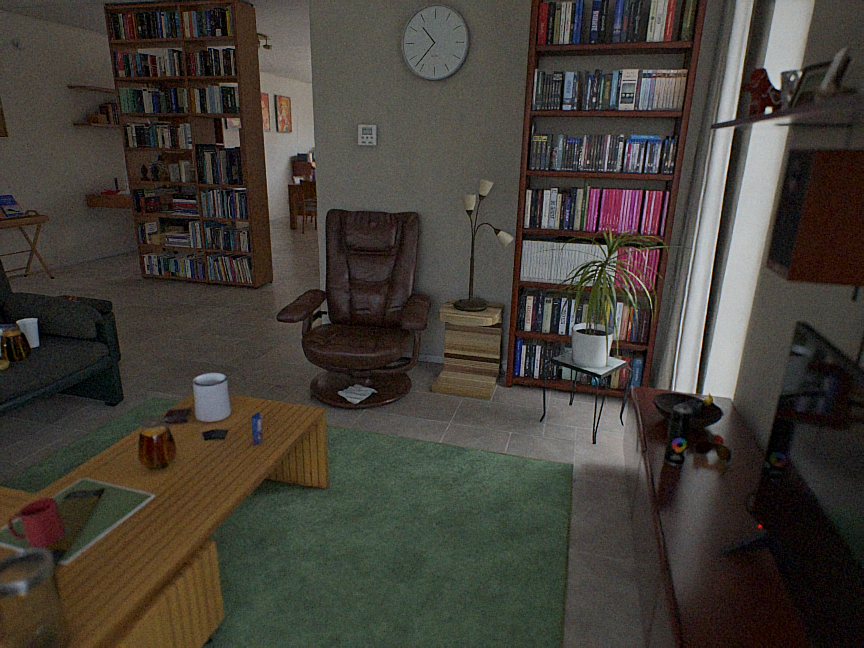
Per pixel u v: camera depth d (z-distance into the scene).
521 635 1.682
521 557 1.998
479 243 3.504
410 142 3.440
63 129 6.272
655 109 2.808
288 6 5.137
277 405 2.308
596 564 1.991
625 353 3.295
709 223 2.757
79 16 5.740
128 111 5.438
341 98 3.478
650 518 1.658
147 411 3.016
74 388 3.120
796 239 1.353
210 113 5.193
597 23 2.785
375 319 3.427
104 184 6.879
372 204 3.624
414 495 2.339
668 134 3.043
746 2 2.487
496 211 3.418
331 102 3.503
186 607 1.471
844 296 1.553
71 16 5.748
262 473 1.834
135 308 4.901
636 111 2.816
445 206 3.496
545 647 1.643
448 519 2.200
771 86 1.934
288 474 2.412
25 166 5.892
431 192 3.494
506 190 3.365
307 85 11.444
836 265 1.345
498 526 2.163
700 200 2.729
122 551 1.472
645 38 2.822
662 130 3.045
